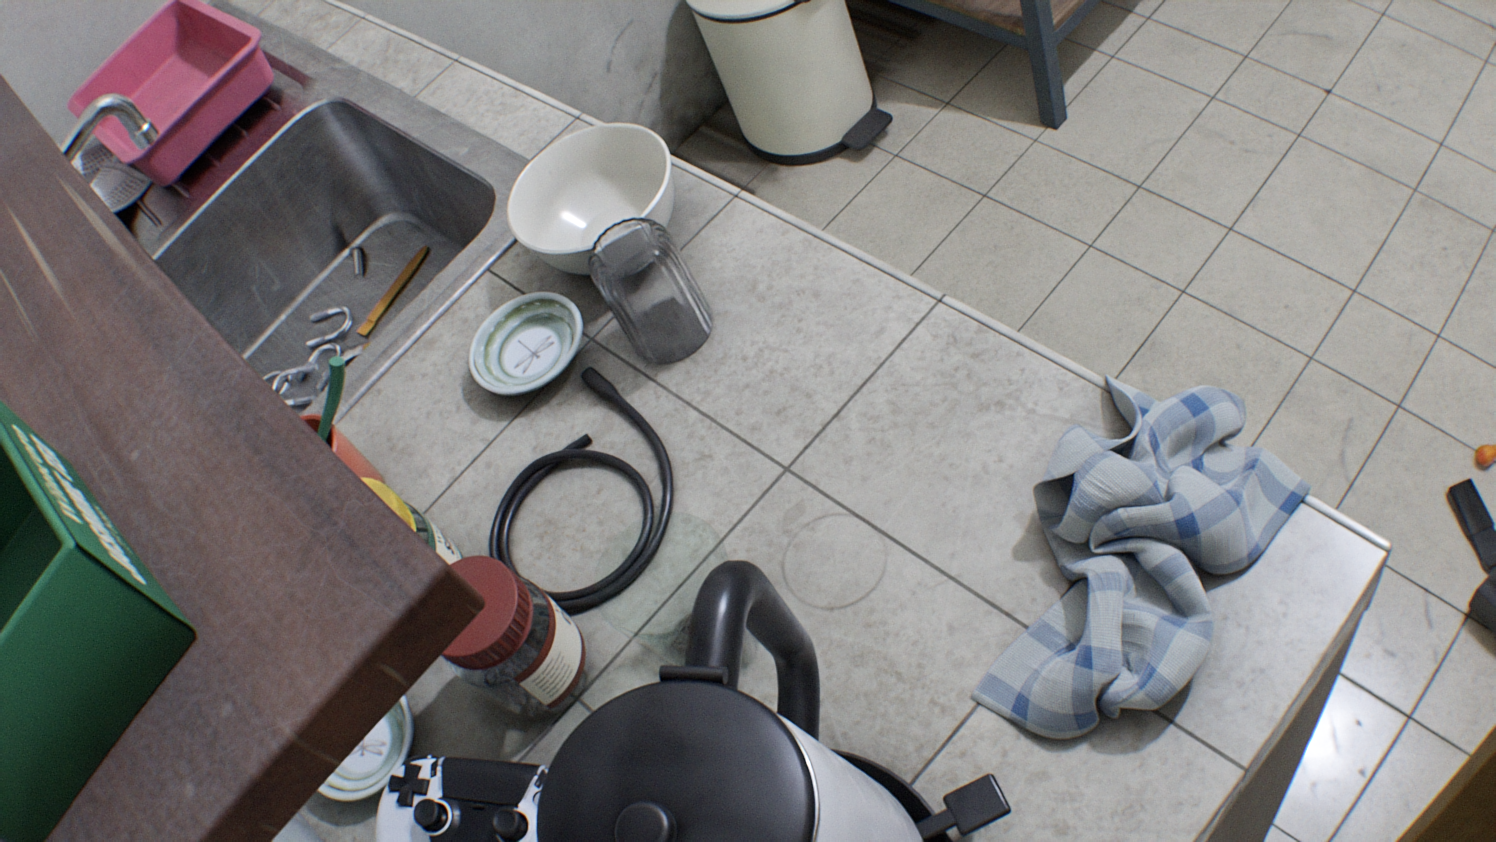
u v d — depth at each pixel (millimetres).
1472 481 1575
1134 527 710
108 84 1378
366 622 254
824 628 782
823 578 801
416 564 259
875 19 2450
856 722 742
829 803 509
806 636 670
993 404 837
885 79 2343
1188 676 666
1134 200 2029
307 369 1281
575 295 995
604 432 912
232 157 1271
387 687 260
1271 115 2052
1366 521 1617
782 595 802
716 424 889
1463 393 1671
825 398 876
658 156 984
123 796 246
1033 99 2215
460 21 1876
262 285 1324
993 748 710
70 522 238
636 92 2237
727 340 927
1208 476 761
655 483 876
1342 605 693
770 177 2277
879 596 784
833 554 808
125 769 250
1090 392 822
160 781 245
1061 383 831
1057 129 2156
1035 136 2164
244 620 263
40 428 324
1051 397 828
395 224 1388
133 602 245
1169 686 663
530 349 964
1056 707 687
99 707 246
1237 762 662
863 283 923
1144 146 2087
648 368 933
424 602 256
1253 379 1789
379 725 817
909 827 631
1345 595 696
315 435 289
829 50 2086
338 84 1269
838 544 811
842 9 2083
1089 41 2263
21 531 299
